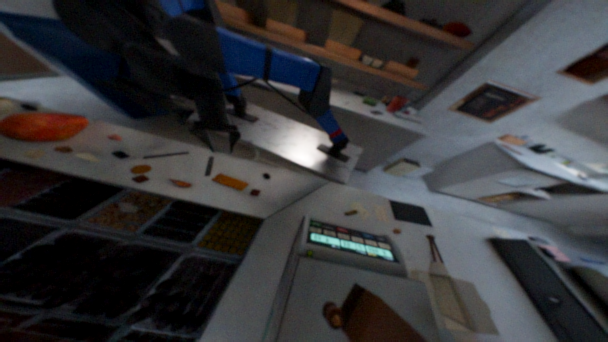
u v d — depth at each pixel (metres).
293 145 0.630
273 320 0.212
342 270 0.244
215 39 0.175
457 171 1.776
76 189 0.407
